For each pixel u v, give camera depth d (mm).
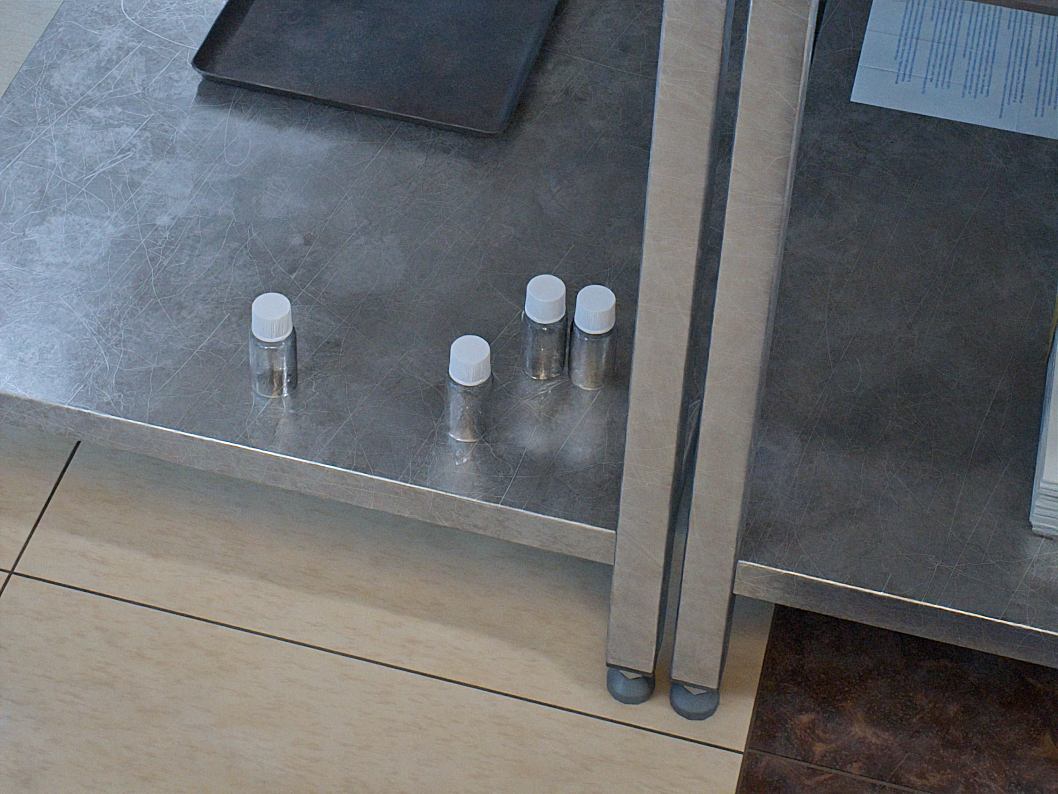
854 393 1948
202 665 1982
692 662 1898
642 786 1896
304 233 2088
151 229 2091
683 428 1767
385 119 2204
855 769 1909
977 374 1965
